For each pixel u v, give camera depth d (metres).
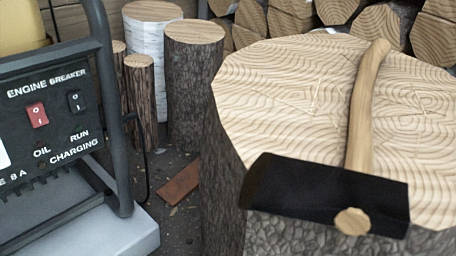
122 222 0.676
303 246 0.357
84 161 0.763
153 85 0.829
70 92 0.450
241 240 0.403
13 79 0.396
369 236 0.323
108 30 0.433
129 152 0.925
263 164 0.326
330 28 0.824
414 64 0.537
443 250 0.328
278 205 0.282
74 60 0.438
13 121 0.418
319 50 0.540
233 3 0.981
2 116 0.406
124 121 0.564
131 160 0.903
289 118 0.394
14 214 0.665
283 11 0.874
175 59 0.789
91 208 0.682
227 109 0.395
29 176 0.471
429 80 0.501
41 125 0.436
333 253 0.352
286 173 0.311
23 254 0.607
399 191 0.284
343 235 0.333
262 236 0.370
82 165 0.742
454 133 0.405
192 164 0.880
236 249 0.427
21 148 0.443
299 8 0.832
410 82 0.490
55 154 0.483
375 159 0.355
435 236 0.299
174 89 0.844
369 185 0.288
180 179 0.850
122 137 0.536
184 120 0.887
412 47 0.708
